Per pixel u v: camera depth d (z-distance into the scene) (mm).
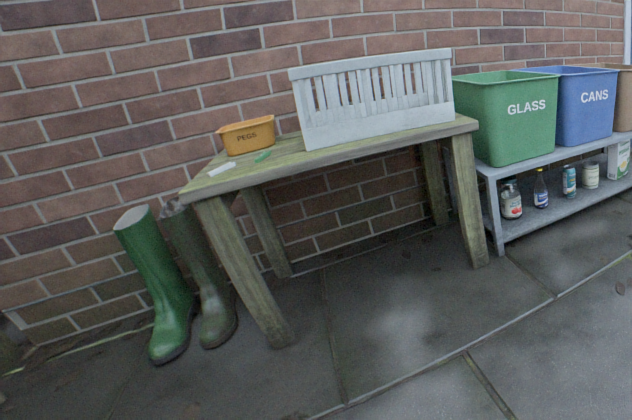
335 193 1005
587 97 1174
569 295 894
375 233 1145
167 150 588
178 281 585
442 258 1039
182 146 618
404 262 1004
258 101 760
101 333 458
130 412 331
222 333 563
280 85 797
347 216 1052
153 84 529
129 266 536
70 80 379
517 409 558
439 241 1134
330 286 850
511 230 1120
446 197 1328
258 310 554
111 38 429
